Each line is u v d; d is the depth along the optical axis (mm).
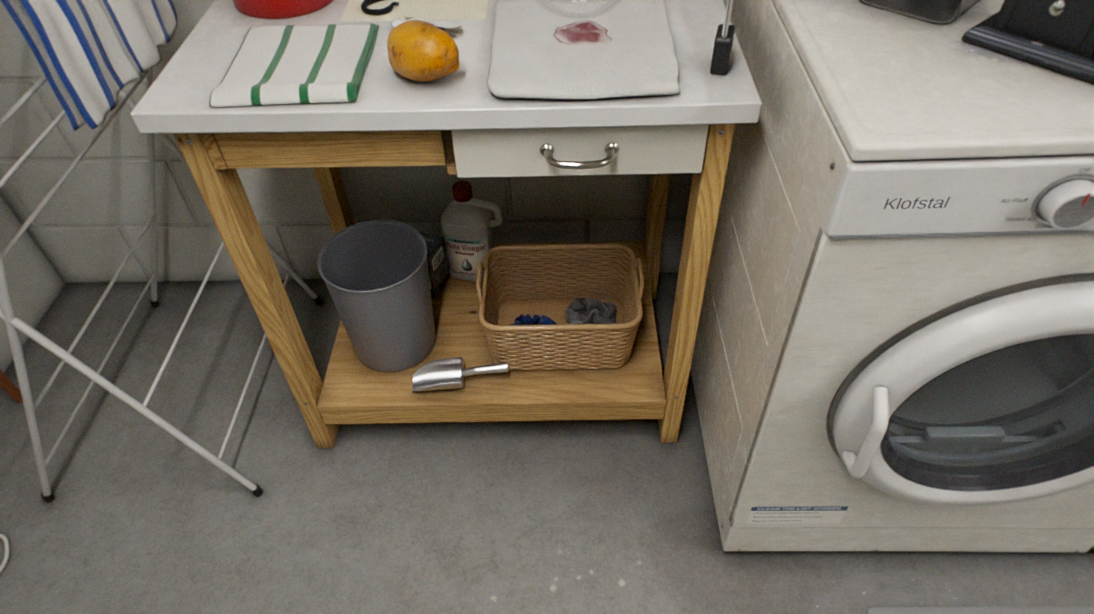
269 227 1915
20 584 1460
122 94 1537
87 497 1589
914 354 955
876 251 870
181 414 1736
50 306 2000
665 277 2029
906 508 1307
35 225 1916
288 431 1694
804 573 1434
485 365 1556
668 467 1604
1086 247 867
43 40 979
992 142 763
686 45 1109
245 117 1004
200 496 1582
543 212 1880
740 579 1428
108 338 1913
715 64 1031
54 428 1718
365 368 1616
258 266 1264
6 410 1758
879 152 768
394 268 1634
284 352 1418
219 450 1663
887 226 835
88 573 1471
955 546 1413
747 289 1202
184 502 1573
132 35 1168
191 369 1832
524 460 1624
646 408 1557
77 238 1942
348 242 1550
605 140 1058
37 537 1528
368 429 1693
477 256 1740
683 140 1058
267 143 1082
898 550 1427
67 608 1424
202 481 1608
